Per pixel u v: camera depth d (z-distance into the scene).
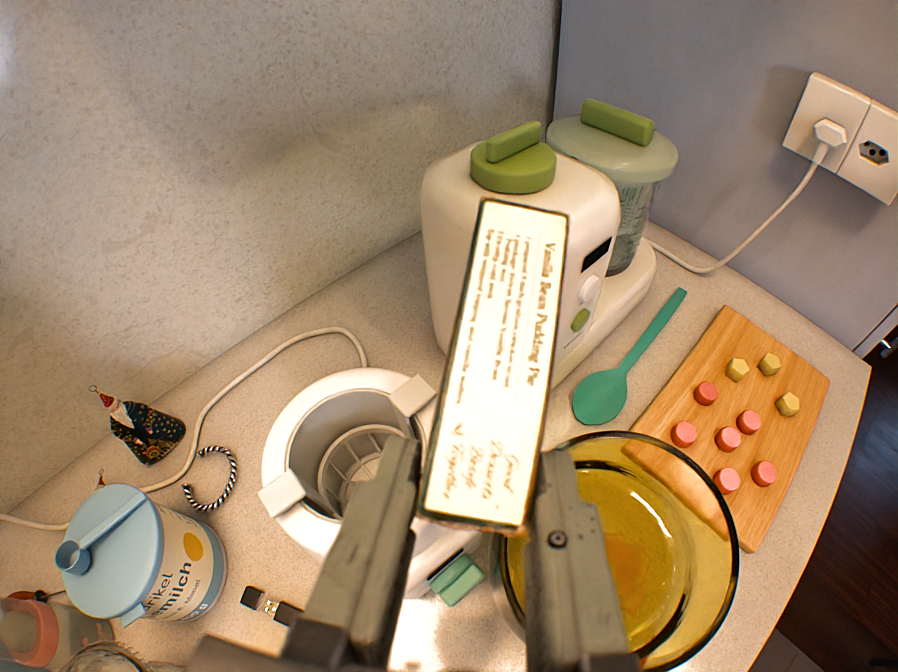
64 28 0.180
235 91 0.307
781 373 0.375
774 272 0.448
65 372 0.331
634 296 0.415
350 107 0.395
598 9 0.425
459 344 0.122
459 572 0.251
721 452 0.331
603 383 0.405
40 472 0.355
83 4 0.179
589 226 0.247
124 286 0.338
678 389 0.379
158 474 0.375
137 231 0.319
